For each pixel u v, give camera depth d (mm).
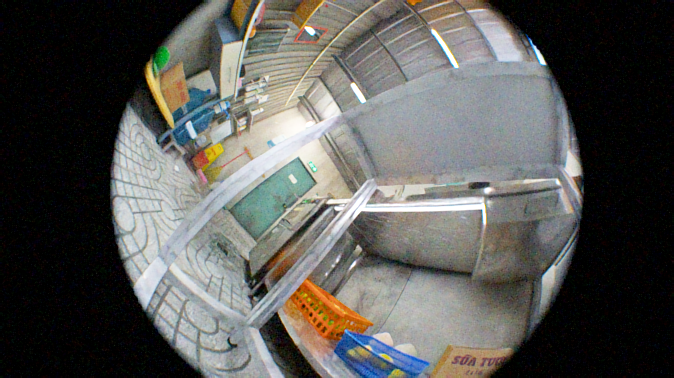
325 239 400
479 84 175
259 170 277
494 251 265
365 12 754
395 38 1188
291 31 765
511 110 145
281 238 902
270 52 947
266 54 927
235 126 1813
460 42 705
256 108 2021
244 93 1371
